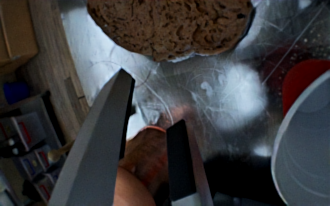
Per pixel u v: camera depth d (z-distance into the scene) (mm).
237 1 129
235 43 144
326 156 97
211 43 155
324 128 120
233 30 140
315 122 131
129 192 148
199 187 54
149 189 154
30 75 1812
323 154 99
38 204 2006
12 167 1821
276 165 68
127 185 149
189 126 77
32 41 1514
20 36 1399
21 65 1855
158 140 202
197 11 148
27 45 1466
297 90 81
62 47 1411
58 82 1588
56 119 1824
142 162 169
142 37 179
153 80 205
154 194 156
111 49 215
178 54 165
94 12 192
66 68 1470
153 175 165
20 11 1383
